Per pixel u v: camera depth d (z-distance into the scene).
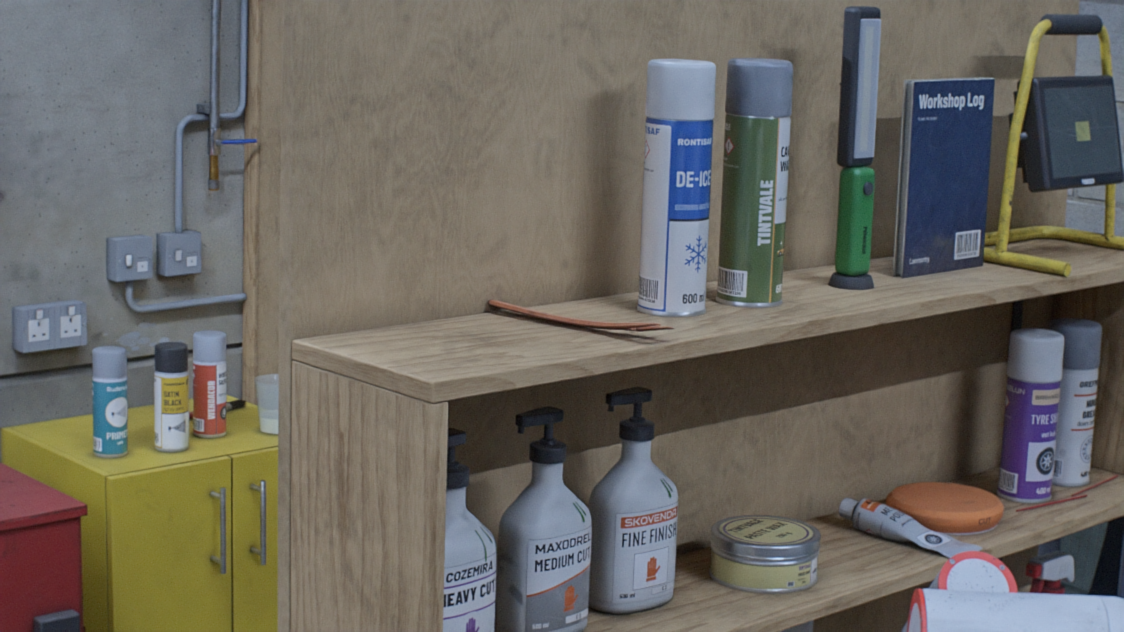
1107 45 2.348
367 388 1.668
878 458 2.342
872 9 2.047
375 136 1.773
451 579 1.736
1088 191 4.456
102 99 4.026
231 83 4.231
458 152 1.840
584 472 2.014
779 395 2.202
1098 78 2.334
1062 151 2.271
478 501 1.923
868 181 2.069
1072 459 2.423
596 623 1.909
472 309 1.881
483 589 1.767
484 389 1.642
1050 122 2.258
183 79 4.149
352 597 1.713
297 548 1.768
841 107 2.057
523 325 1.837
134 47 4.058
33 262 3.975
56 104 3.956
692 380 2.102
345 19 1.731
